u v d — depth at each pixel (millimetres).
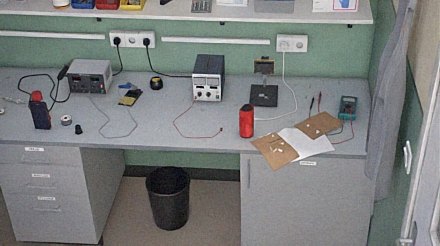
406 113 2373
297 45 3370
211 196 3900
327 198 3136
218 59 3349
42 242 3620
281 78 3499
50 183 3259
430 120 1982
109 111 3270
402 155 2420
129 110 3273
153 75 3554
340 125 3103
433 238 1919
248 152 2991
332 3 3075
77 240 3489
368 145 2580
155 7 3187
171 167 3678
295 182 3097
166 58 3528
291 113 3219
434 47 1982
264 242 3360
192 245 3573
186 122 3175
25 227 3465
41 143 3082
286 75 3516
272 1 3216
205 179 4025
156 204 3551
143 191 3953
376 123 2489
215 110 3256
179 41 3435
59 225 3433
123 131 3124
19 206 3376
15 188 3302
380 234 2878
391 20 2797
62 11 3164
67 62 3610
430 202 1959
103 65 3400
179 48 3482
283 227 3282
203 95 3305
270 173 3079
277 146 2989
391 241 2600
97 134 3109
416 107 2203
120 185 4005
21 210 3392
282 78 3498
